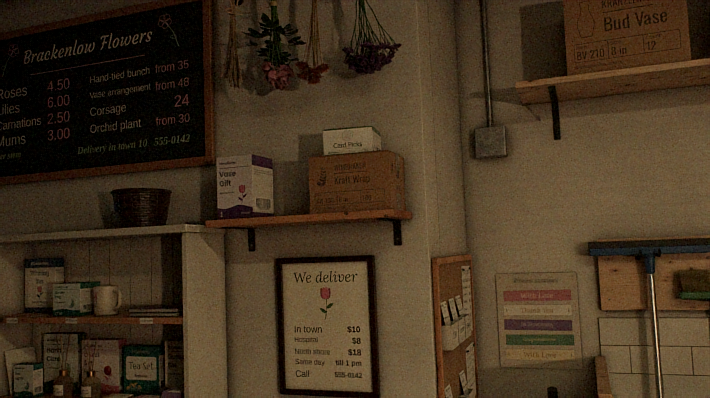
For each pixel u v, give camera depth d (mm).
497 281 2457
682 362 2217
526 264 2429
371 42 1835
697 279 2149
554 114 2314
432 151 2030
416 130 1931
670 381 2226
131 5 2343
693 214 2241
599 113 2371
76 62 2402
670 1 2044
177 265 2171
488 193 2497
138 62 2300
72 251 2334
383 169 1772
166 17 2269
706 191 2231
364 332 1938
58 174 2388
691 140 2258
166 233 1954
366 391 1924
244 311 2098
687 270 2184
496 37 2524
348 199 1801
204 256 2010
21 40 2508
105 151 2327
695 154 2251
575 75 2123
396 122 1955
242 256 2114
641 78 2123
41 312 2307
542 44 2460
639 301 2258
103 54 2359
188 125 2207
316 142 2045
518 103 2478
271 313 2063
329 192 1822
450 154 2309
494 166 2495
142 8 2299
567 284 2367
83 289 2129
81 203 2367
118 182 2313
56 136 2414
